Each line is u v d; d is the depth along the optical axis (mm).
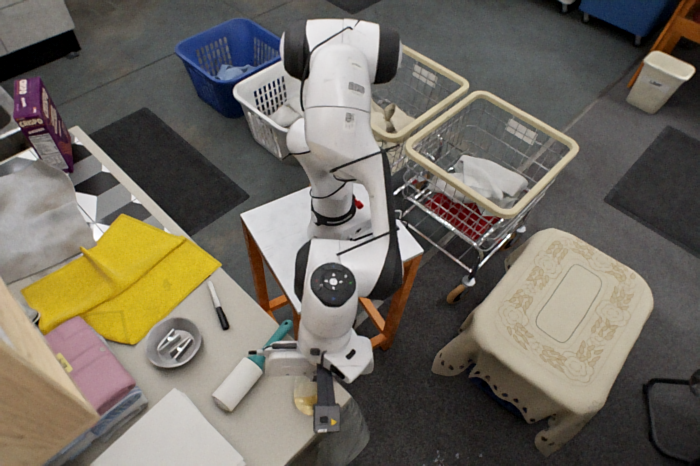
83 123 2734
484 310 1674
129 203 1276
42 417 421
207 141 2691
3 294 558
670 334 2104
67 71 3012
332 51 734
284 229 1427
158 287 1129
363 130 749
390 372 1945
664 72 2799
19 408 391
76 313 1065
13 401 381
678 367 2013
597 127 2922
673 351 2056
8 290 563
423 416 1846
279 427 958
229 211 2400
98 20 3371
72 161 1336
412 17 3581
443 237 2363
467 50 3353
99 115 2780
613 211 2519
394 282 774
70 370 897
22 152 1373
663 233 2441
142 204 1279
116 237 1208
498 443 1799
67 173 1323
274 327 1086
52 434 448
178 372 1015
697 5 3055
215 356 1039
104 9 3463
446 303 2146
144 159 2579
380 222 779
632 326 1662
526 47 3413
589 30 3594
